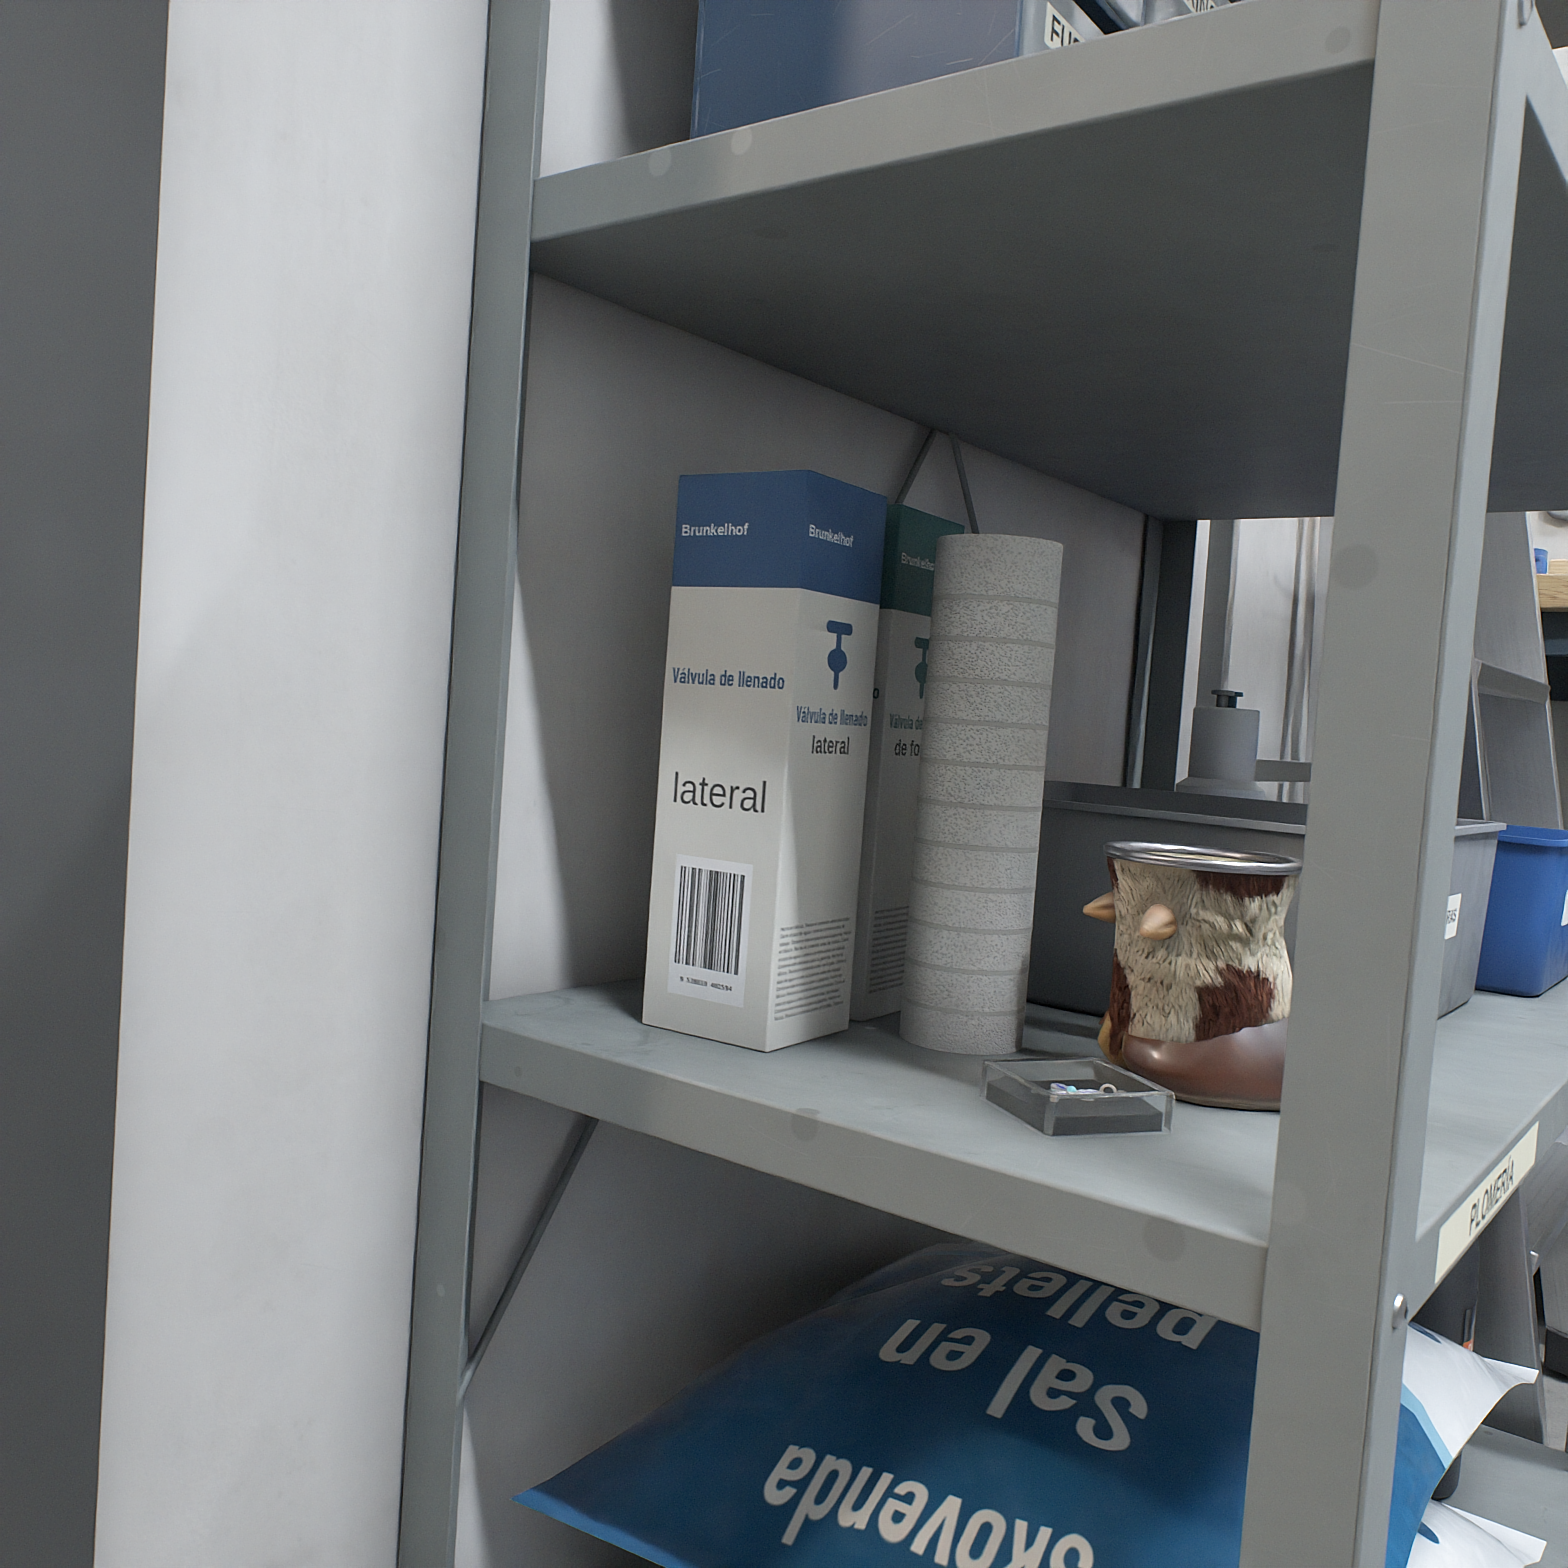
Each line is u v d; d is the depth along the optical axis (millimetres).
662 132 776
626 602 786
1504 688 1351
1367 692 428
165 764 578
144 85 531
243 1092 620
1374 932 427
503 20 665
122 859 551
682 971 677
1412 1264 452
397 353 651
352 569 642
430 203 658
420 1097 700
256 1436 641
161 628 572
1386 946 425
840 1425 706
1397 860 423
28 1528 544
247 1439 638
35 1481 545
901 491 984
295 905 633
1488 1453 1136
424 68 649
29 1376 539
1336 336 714
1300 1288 440
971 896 674
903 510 721
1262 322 700
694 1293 890
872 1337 769
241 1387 633
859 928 733
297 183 603
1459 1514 942
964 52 572
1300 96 455
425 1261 697
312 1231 656
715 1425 728
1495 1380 893
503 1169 749
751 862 655
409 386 658
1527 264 592
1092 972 787
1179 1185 500
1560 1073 729
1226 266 622
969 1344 743
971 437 1028
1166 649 1357
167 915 585
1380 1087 426
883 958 745
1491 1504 1058
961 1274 832
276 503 608
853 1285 904
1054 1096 548
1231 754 1152
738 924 659
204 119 567
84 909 540
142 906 576
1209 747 1158
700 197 593
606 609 774
